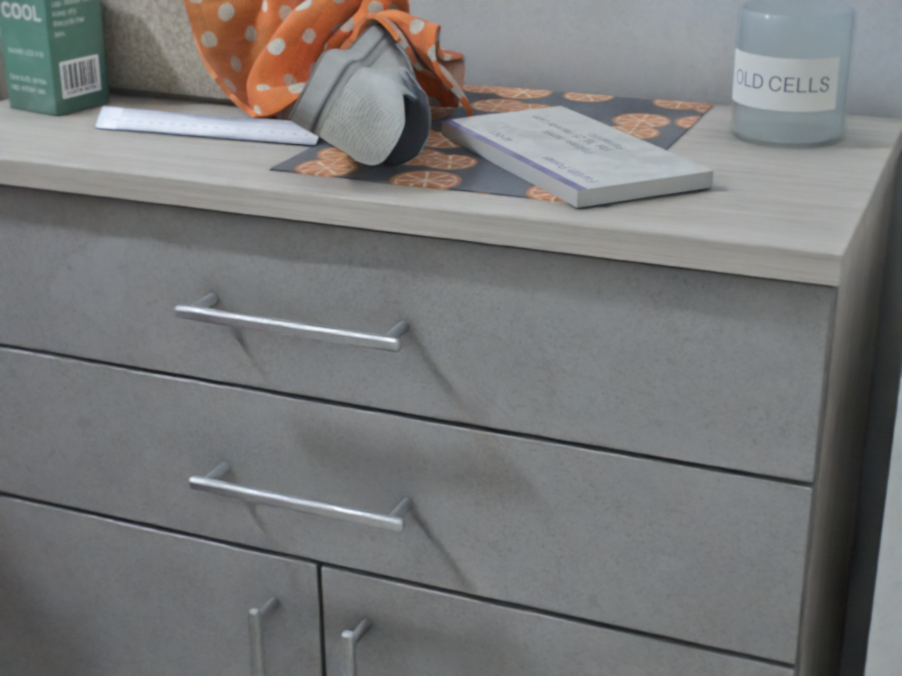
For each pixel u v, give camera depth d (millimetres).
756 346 933
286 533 1144
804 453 947
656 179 984
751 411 951
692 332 947
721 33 1240
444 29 1338
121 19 1266
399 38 1121
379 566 1119
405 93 1035
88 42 1239
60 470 1216
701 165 1013
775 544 979
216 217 1062
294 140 1131
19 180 1107
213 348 1107
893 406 1299
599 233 935
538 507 1043
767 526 976
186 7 1191
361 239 1021
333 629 1161
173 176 1052
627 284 953
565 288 972
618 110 1226
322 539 1132
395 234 1008
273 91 1162
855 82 1211
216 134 1152
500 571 1076
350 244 1026
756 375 940
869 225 1051
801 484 960
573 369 991
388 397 1060
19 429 1218
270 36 1203
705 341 946
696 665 1038
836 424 1025
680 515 999
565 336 985
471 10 1321
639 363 970
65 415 1192
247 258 1065
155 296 1111
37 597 1283
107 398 1167
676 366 960
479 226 967
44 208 1123
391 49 1129
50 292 1151
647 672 1057
